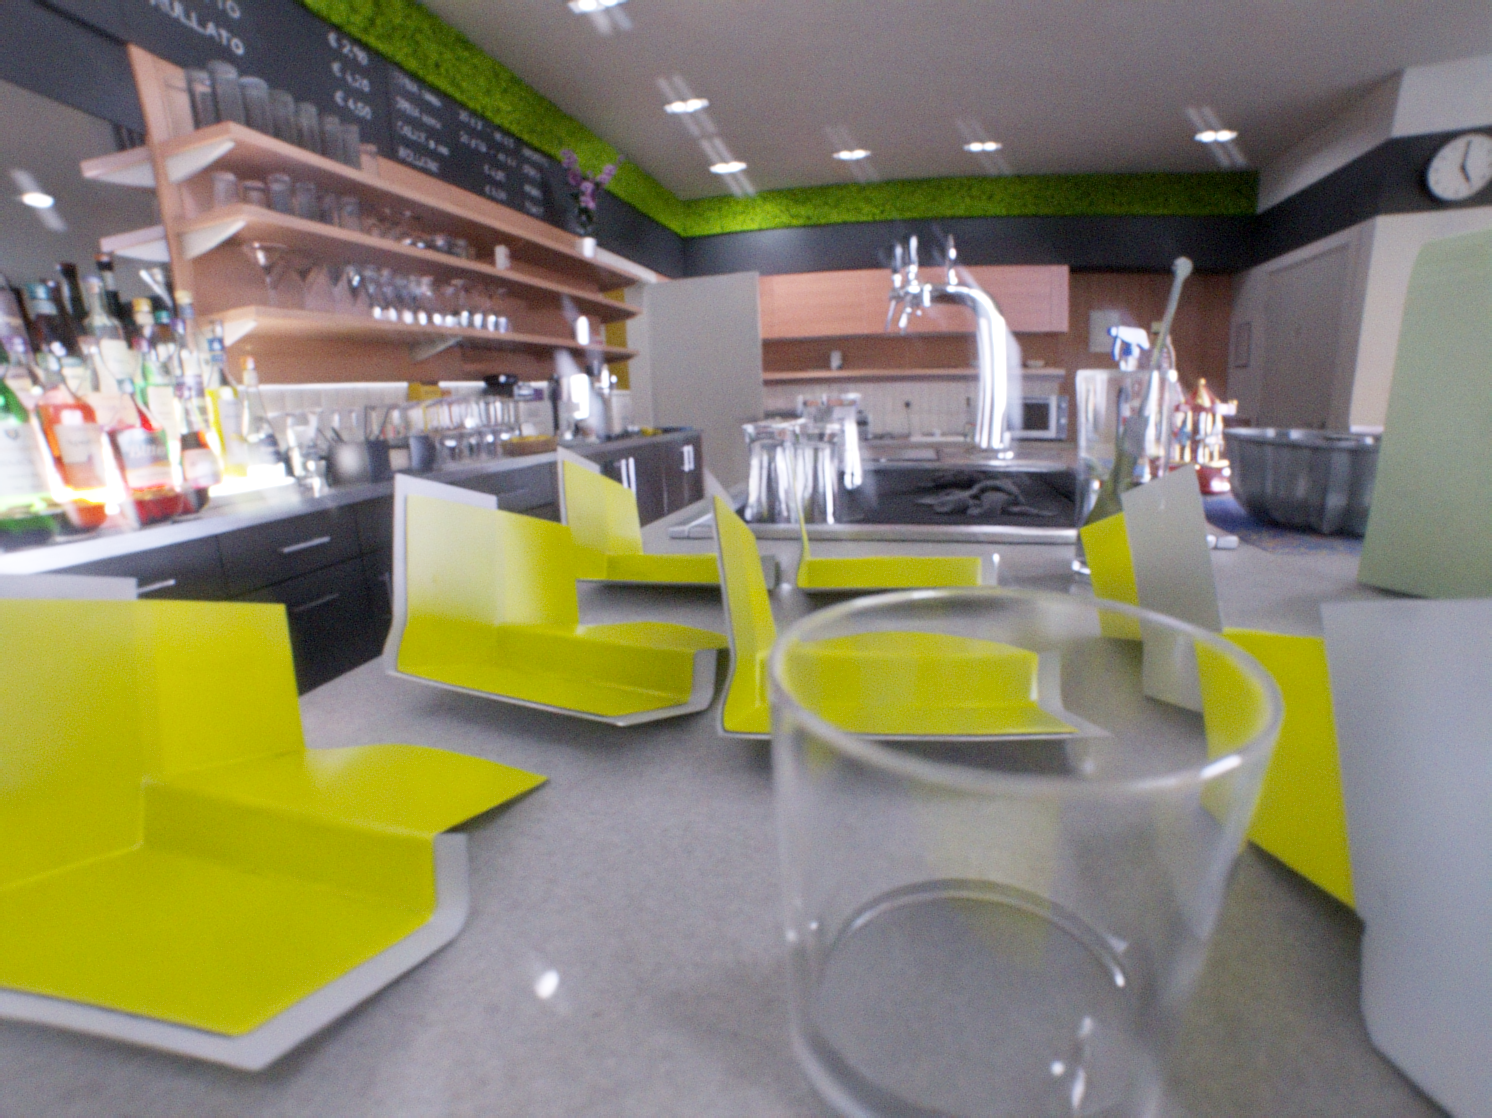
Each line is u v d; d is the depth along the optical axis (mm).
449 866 172
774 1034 135
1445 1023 102
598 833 211
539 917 172
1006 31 2575
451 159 2506
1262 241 4066
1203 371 4777
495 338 2516
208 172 1567
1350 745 122
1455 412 361
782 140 3899
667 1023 138
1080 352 4987
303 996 125
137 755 194
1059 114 3395
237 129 1396
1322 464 560
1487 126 2771
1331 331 3366
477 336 2403
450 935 162
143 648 201
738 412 4701
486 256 2733
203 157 1433
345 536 1481
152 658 204
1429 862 104
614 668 324
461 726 287
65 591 180
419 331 2105
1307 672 137
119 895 160
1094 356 4967
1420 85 2793
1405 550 396
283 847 181
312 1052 127
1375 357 3125
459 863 171
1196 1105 109
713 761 254
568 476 471
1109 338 4897
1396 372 387
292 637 1337
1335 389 3335
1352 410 3219
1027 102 3268
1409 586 396
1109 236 4433
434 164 2413
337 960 140
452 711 302
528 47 2607
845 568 475
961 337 5193
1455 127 2801
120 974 125
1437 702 100
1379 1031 114
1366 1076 111
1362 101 3053
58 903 153
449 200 2533
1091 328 4910
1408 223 2937
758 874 189
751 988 148
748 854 199
